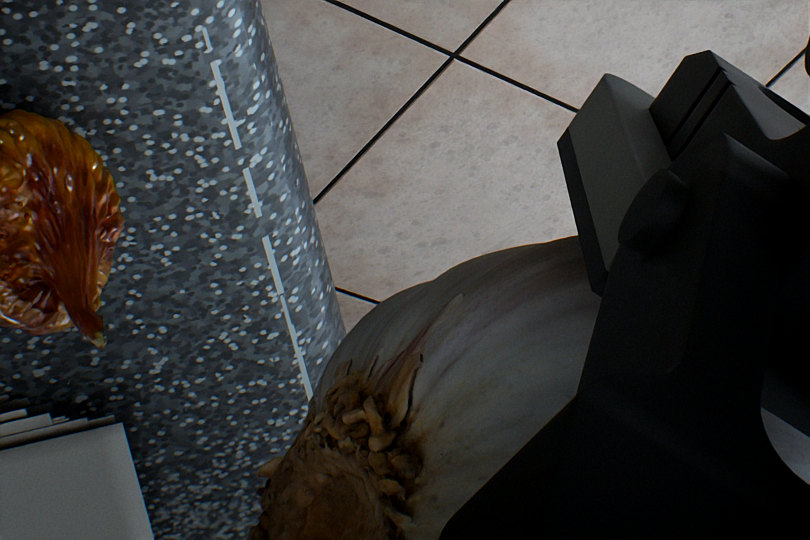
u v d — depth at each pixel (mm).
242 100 429
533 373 136
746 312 96
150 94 417
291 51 1625
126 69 410
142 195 437
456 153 1764
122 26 402
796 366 103
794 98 1831
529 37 1685
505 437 135
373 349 153
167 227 447
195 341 477
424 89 1699
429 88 1698
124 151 427
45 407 478
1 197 393
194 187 440
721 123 126
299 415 509
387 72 1671
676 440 87
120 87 413
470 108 1728
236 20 416
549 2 1662
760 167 105
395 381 143
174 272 458
